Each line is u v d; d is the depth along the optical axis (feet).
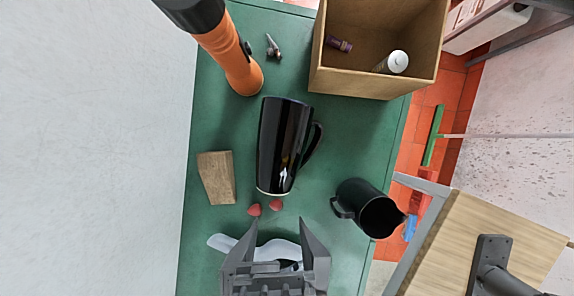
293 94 0.871
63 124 0.383
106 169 0.492
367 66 0.856
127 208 0.583
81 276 0.472
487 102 3.327
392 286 1.140
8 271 0.337
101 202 0.493
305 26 0.832
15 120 0.315
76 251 0.450
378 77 0.614
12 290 0.346
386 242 4.277
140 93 0.562
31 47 0.320
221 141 0.886
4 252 0.328
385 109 0.901
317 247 0.535
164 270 0.851
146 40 0.552
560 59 2.481
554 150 2.401
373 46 0.845
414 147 3.988
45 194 0.372
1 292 0.332
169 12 0.313
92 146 0.447
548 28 2.574
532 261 1.049
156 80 0.617
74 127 0.404
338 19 0.793
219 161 0.781
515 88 2.937
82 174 0.435
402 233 4.264
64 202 0.408
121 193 0.551
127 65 0.504
